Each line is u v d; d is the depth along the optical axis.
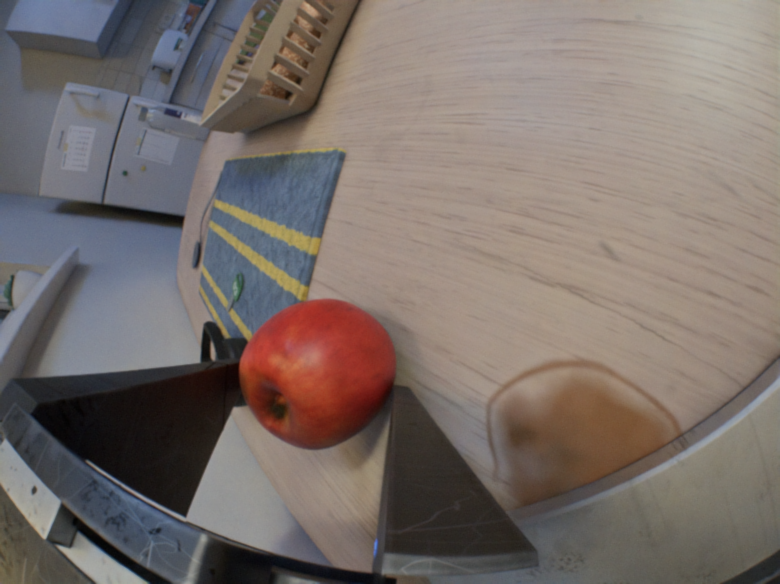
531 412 0.093
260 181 0.255
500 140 0.106
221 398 0.102
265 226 0.236
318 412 0.091
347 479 0.157
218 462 0.234
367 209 0.156
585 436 0.078
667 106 0.059
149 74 1.188
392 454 0.052
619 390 0.073
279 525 0.194
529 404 0.094
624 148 0.073
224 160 0.385
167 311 0.483
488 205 0.110
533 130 0.096
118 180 0.969
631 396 0.070
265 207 0.240
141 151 1.001
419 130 0.135
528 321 0.097
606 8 0.066
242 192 0.290
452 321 0.118
